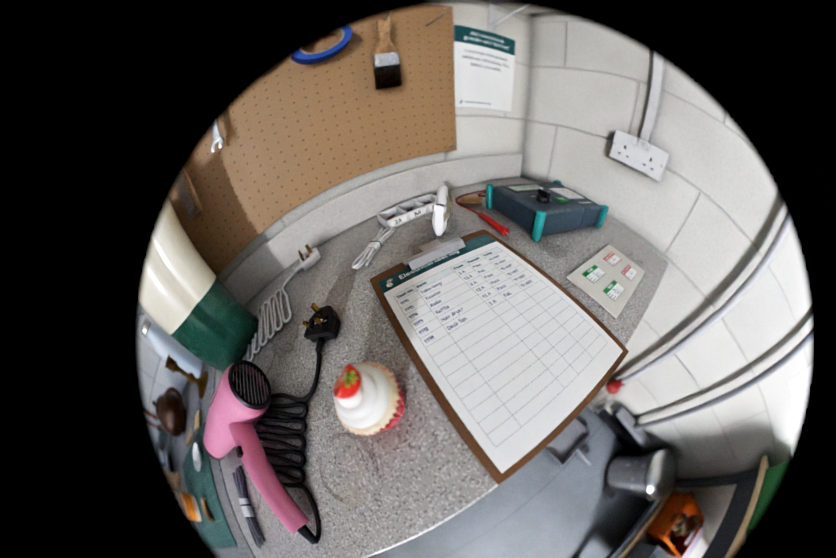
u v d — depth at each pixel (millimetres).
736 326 212
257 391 141
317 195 280
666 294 405
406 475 153
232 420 100
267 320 241
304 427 161
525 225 334
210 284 112
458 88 228
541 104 303
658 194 270
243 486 95
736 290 173
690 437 446
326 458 153
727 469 227
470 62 157
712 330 296
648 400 629
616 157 277
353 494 137
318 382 196
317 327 211
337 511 124
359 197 344
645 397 639
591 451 892
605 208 330
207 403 145
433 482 151
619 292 265
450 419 179
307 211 289
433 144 335
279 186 188
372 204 379
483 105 297
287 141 128
